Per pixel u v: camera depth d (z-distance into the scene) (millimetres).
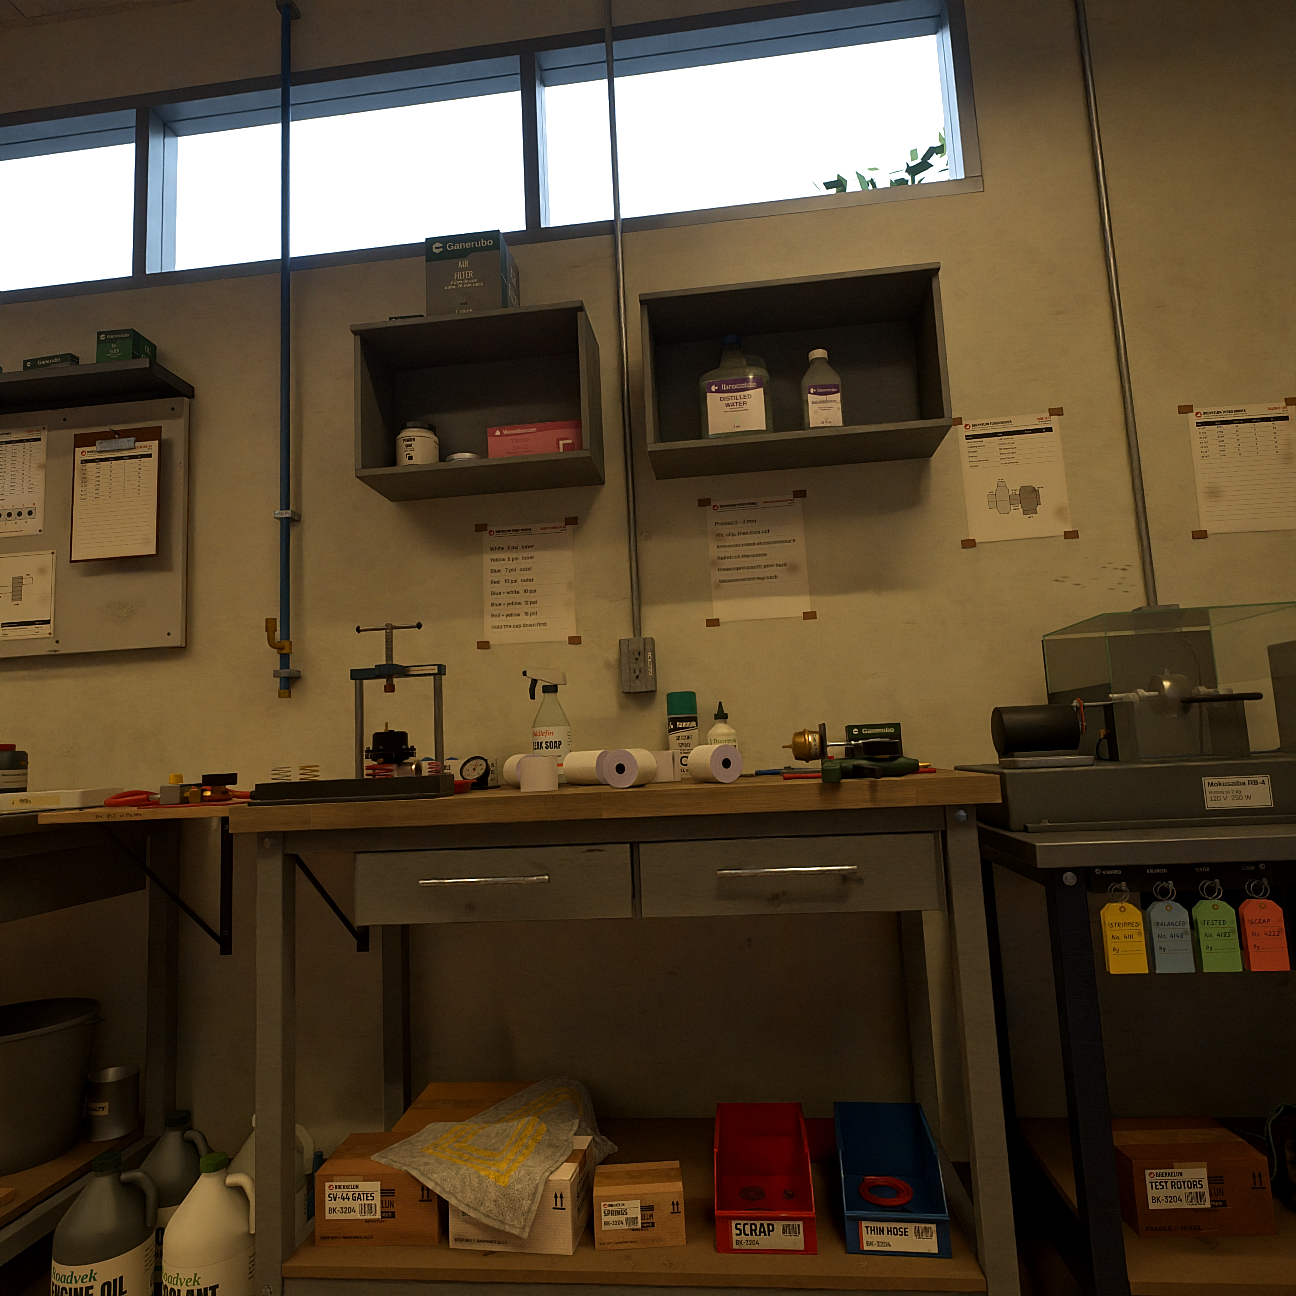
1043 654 1759
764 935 1870
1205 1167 1310
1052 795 1414
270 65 2268
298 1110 1945
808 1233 1305
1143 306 1930
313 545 2098
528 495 2048
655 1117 1854
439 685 1785
